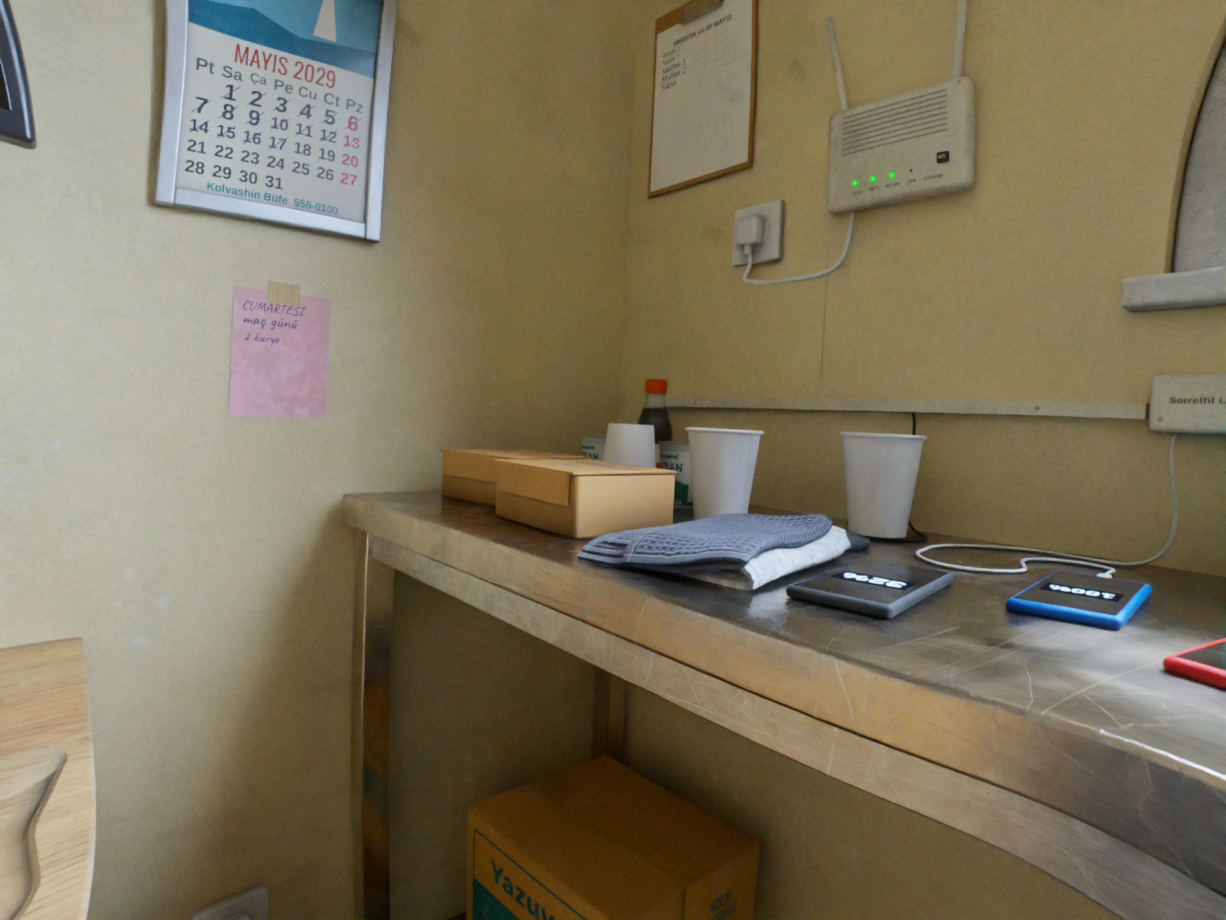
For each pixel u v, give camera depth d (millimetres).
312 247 896
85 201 728
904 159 808
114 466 763
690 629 433
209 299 820
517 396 1109
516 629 1132
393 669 998
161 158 759
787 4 977
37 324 707
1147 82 649
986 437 766
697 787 1087
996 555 665
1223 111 634
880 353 867
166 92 756
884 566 546
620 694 1187
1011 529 743
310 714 923
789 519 634
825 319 928
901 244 847
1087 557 664
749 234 981
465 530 671
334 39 882
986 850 743
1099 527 672
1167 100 639
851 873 872
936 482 810
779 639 382
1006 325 750
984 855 745
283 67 844
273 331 870
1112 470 664
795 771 949
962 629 406
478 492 871
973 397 778
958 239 792
